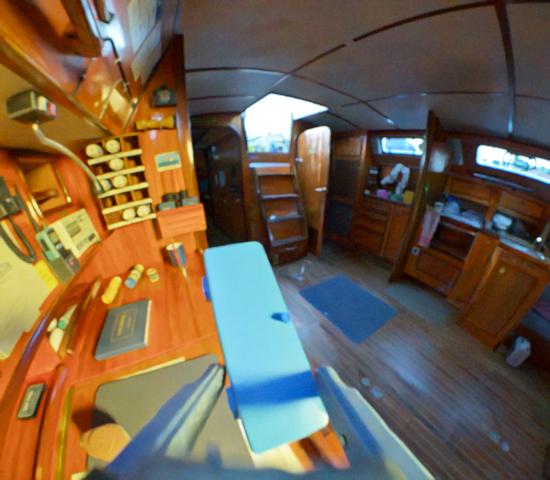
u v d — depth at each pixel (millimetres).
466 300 1465
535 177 799
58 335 400
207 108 1468
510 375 907
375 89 1025
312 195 2389
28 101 95
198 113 1559
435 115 1109
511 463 441
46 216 323
